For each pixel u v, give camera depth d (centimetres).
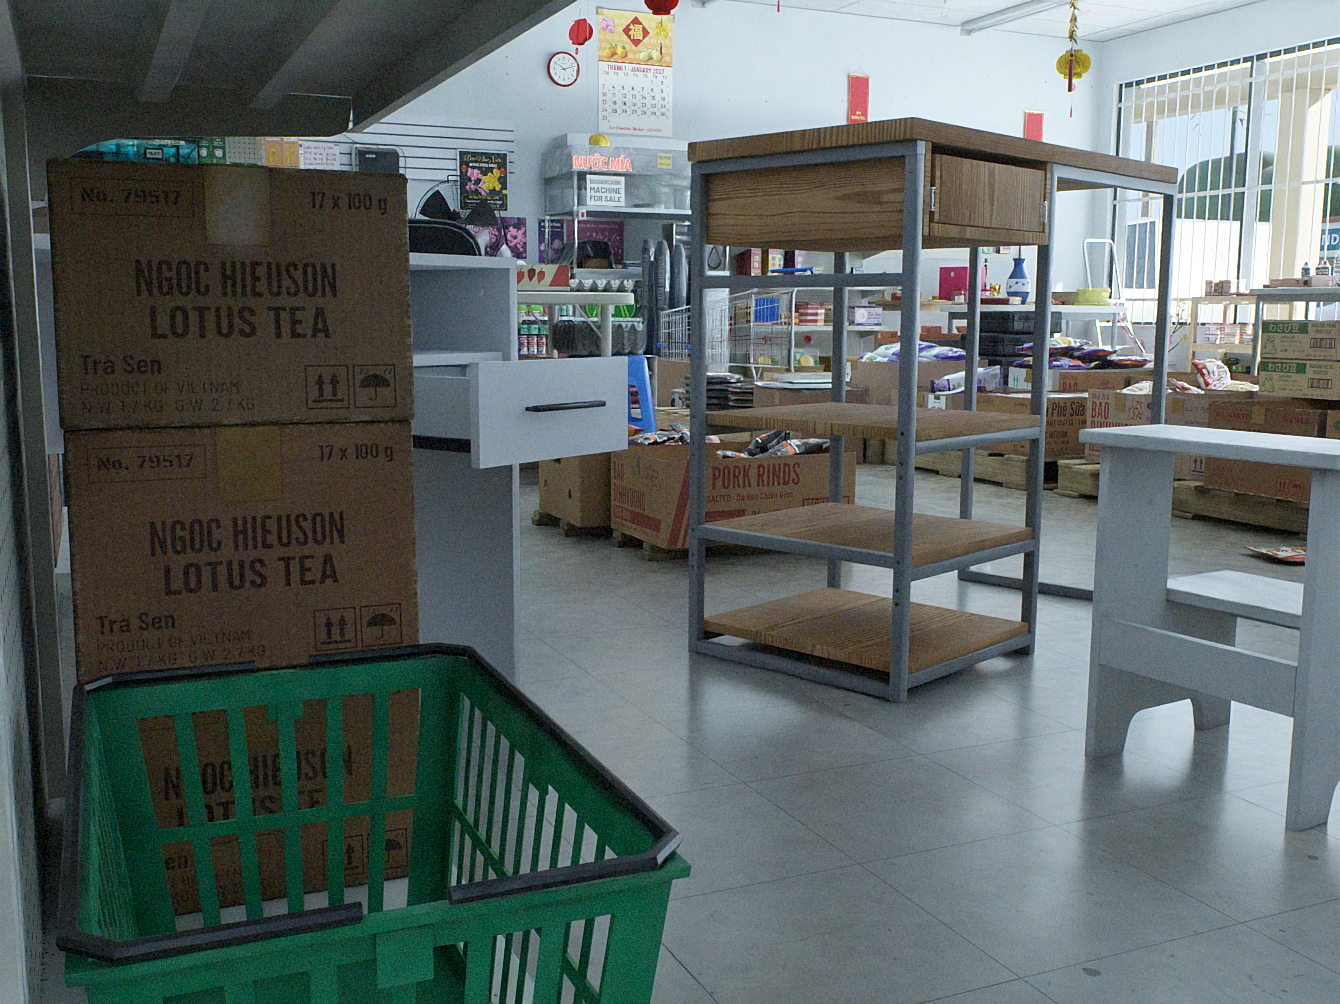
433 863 103.3
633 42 977.7
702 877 157.1
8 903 46.6
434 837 103.3
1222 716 215.2
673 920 146.0
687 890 153.5
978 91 1107.6
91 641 101.1
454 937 61.2
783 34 1027.1
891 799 182.5
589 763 76.8
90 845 67.1
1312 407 432.7
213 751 106.3
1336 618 170.0
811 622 258.8
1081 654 260.4
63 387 97.9
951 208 222.2
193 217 99.9
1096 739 198.8
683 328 891.4
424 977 60.7
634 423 536.0
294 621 107.2
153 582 102.4
